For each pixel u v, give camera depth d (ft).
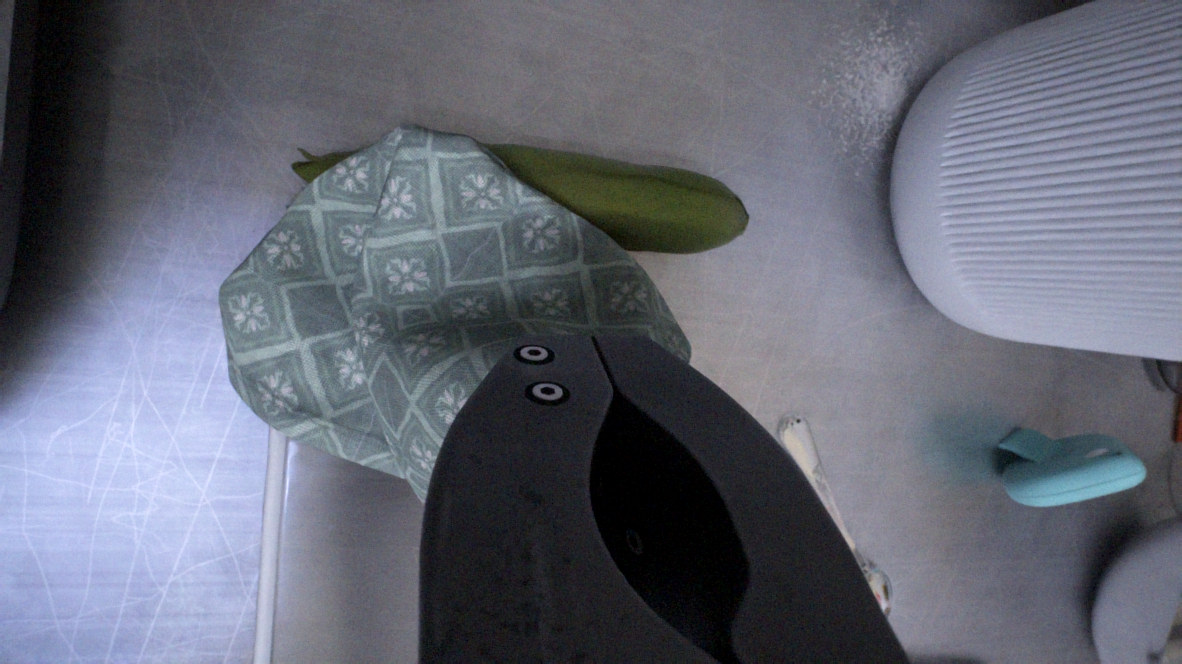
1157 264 0.734
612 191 0.855
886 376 1.176
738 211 0.929
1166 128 0.692
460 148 0.736
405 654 0.863
